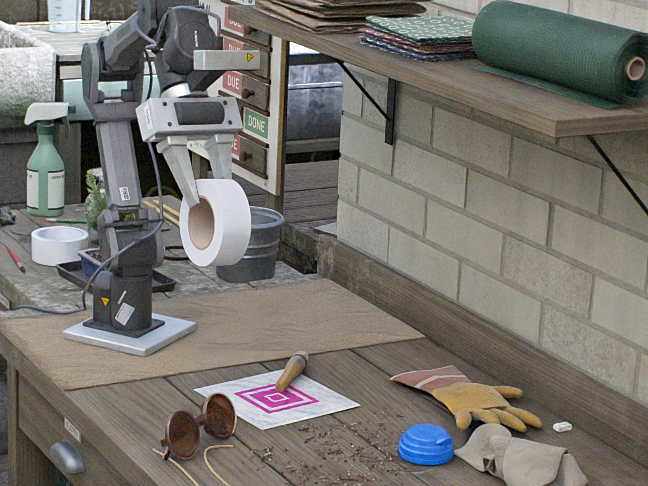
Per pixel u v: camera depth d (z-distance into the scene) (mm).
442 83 2132
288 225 3174
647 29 2181
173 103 2235
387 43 2315
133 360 2465
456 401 2324
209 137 2273
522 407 2370
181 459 2144
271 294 2791
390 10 2478
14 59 4774
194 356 2493
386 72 2249
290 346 2554
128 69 2519
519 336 2504
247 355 2509
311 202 3335
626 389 2293
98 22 5390
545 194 2412
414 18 2390
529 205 2442
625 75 2013
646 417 2177
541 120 1957
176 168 2228
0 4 5303
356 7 2450
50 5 5385
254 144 3055
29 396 2575
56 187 3279
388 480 2113
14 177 4977
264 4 2572
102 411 2284
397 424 2290
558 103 2024
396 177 2761
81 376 2396
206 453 2166
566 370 2321
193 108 2234
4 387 4621
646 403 2261
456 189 2608
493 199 2520
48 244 2976
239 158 3063
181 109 2222
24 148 4967
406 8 2491
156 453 2158
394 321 2687
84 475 2395
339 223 2947
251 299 2761
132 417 2268
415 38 2233
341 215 2938
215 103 2262
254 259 2929
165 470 2110
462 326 2536
